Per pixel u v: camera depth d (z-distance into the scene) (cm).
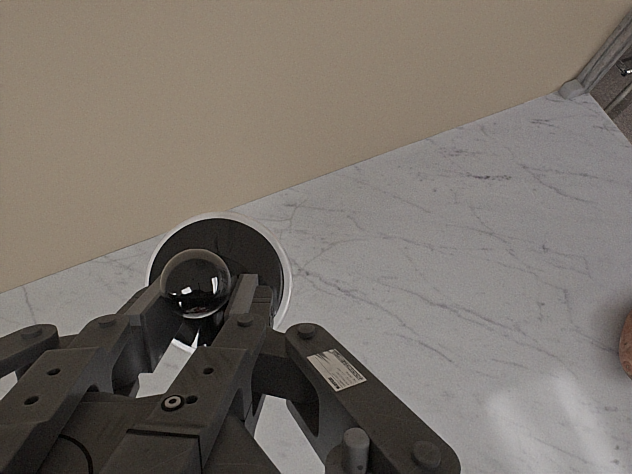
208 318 15.9
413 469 6.4
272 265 16.4
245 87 31.6
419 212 47.4
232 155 39.1
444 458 6.6
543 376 40.0
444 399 39.7
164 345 13.5
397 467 6.4
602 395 39.1
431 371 40.7
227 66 29.0
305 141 41.6
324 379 8.7
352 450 6.9
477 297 43.3
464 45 37.0
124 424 7.4
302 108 36.6
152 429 6.2
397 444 6.9
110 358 9.6
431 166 49.6
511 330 41.8
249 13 25.8
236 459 6.7
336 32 29.9
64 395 7.3
